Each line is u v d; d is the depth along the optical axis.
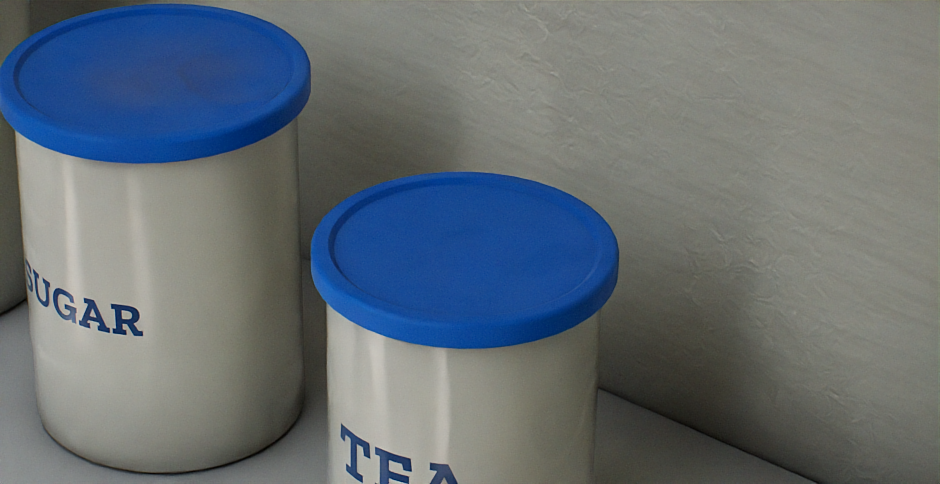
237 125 0.875
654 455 0.961
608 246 0.845
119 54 0.928
